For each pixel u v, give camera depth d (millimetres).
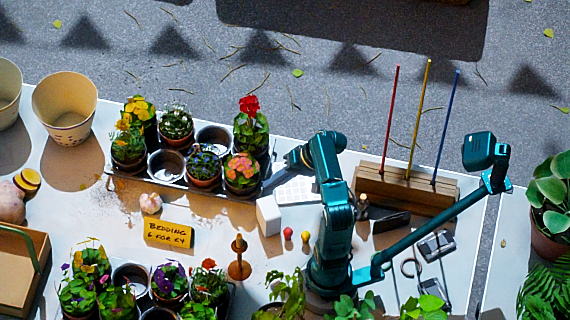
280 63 4726
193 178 3603
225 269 3574
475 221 3656
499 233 3640
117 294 3427
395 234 3633
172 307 3470
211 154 3653
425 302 3126
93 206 3655
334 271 3394
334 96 4666
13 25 4778
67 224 3628
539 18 4840
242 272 3558
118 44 4751
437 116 4635
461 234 3637
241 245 3443
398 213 3584
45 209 3648
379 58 4744
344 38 4781
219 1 4847
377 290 3554
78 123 3775
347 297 3203
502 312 3530
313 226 3640
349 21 4817
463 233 3638
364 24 4812
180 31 4782
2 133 3758
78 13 4811
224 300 3437
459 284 3567
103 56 4726
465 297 3549
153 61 4720
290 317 3149
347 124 4613
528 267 3594
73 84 3712
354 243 3618
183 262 3582
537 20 4836
